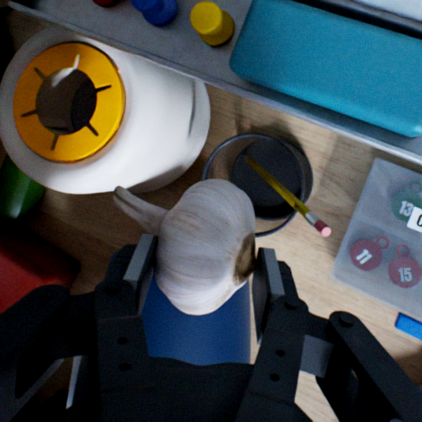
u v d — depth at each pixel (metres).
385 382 0.117
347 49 0.190
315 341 0.137
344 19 0.192
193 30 0.235
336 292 0.391
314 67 0.192
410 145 0.208
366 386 0.119
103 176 0.301
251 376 0.104
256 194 0.411
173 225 0.160
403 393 0.114
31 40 0.320
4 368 0.104
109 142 0.304
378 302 0.384
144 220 0.186
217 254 0.158
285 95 0.221
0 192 0.410
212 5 0.210
